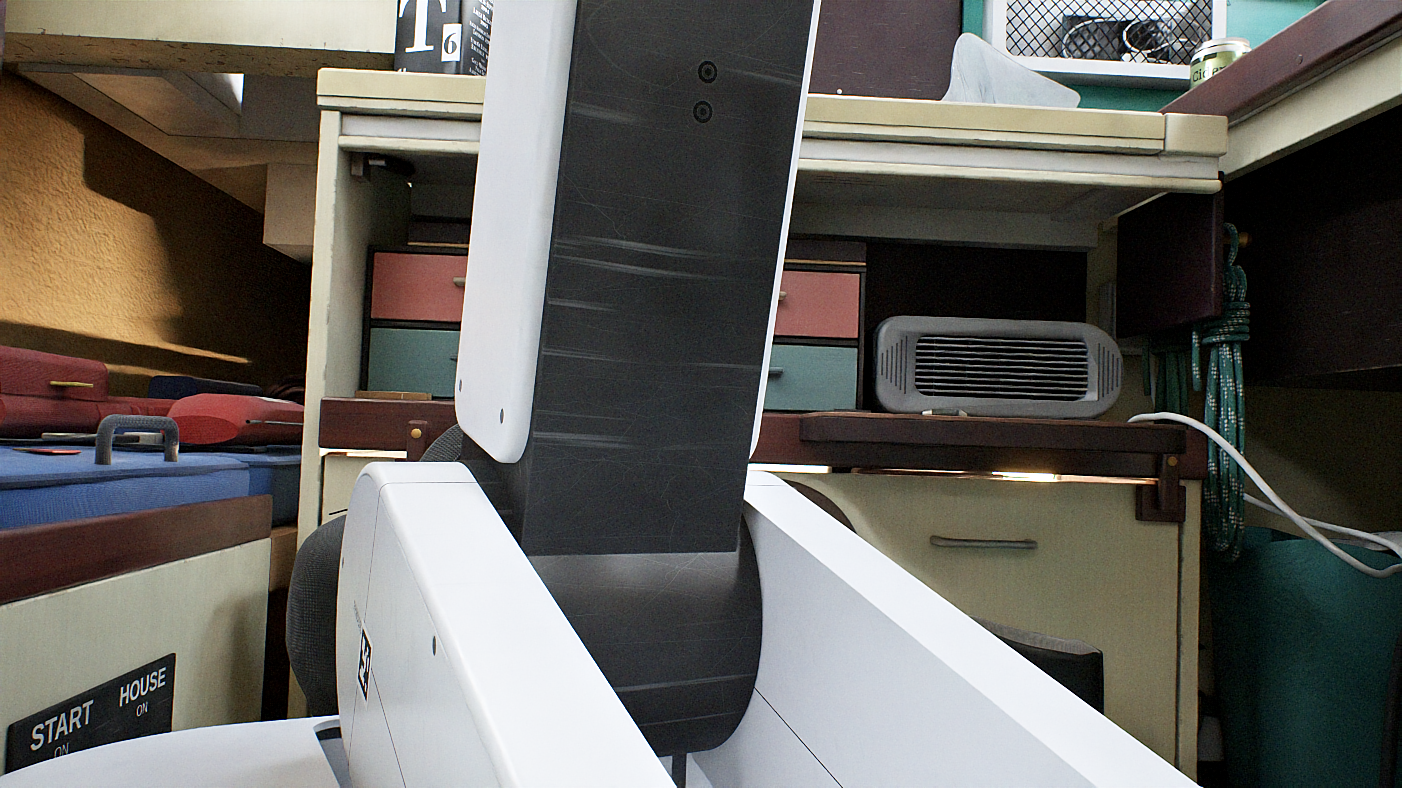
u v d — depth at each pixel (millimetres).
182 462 823
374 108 957
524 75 396
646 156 387
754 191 410
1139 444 847
